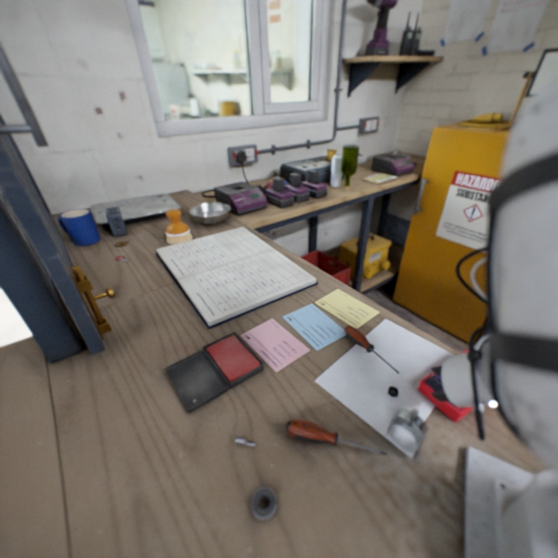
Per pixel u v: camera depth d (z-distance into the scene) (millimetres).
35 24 999
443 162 1616
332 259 2007
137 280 817
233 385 528
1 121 942
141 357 592
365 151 2132
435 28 1860
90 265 884
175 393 524
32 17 991
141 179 1350
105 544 364
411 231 1903
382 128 2135
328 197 1438
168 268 857
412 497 397
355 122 1960
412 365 570
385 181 1632
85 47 1080
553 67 1306
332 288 780
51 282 773
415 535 366
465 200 1595
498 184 240
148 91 1257
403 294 2124
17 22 979
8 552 364
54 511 392
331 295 753
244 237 997
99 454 444
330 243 2342
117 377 554
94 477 420
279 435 462
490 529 364
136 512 387
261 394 520
